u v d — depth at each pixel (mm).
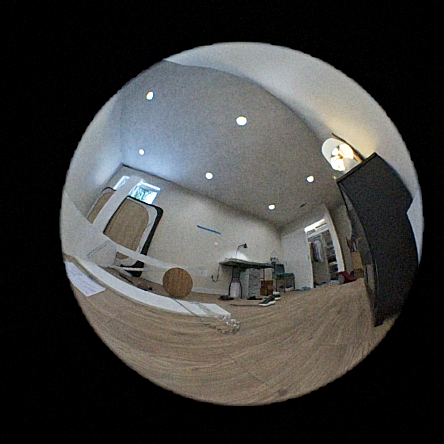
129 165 1600
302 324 413
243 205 3197
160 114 848
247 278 1977
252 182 2438
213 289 1959
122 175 1480
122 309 180
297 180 2230
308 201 2791
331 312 431
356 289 663
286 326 441
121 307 188
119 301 221
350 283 1178
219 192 2770
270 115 1101
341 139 503
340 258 1859
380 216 192
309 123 902
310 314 546
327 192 2357
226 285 2160
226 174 2268
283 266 3299
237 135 1484
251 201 3025
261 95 795
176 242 1966
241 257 2695
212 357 162
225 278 2226
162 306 493
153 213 1691
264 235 3515
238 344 278
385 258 133
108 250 633
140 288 632
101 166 654
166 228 1944
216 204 2958
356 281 1092
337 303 555
